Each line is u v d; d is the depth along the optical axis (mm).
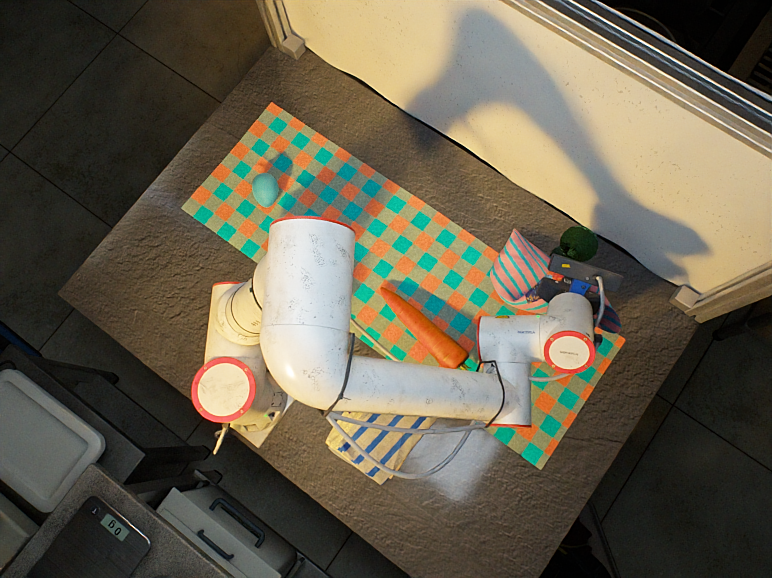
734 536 2055
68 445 1513
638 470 2116
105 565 1246
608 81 942
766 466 2103
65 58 2593
